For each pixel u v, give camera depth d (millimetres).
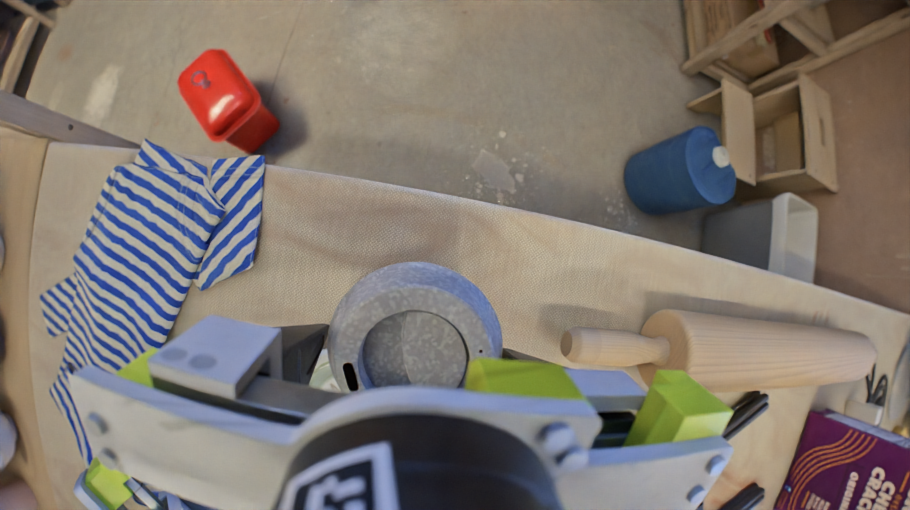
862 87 606
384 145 1092
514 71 1128
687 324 206
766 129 1078
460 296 125
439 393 54
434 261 246
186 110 1027
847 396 298
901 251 502
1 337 251
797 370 206
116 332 213
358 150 1085
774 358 202
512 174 1127
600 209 1154
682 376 83
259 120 925
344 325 120
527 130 1131
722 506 273
